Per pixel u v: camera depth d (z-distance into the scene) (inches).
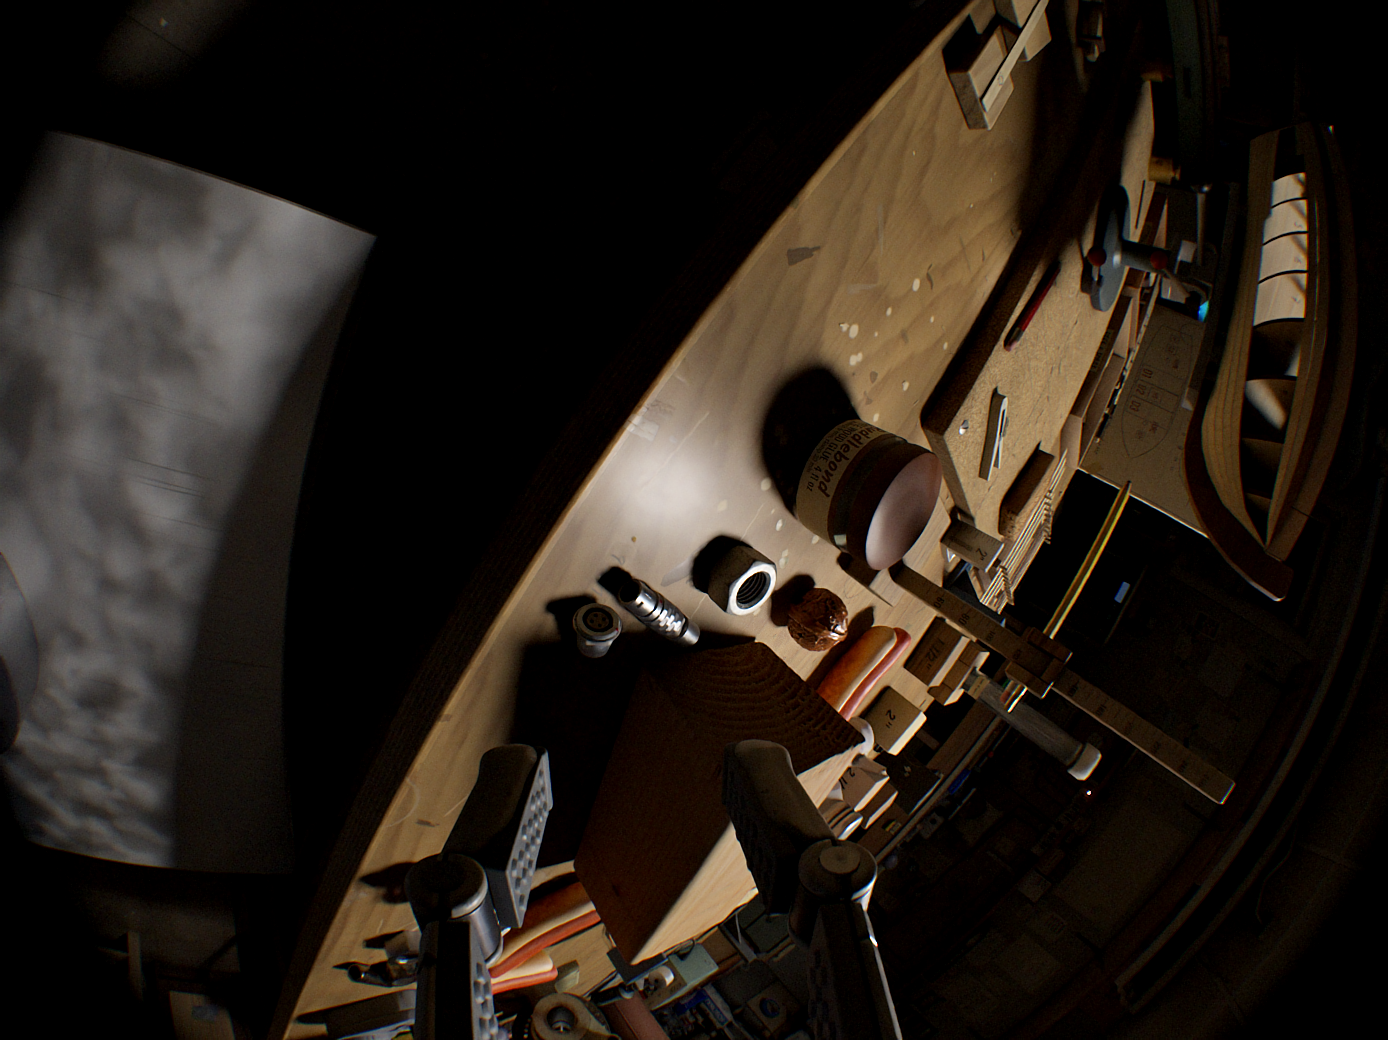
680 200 24.99
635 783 8.74
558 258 32.79
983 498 14.90
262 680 9.20
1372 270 27.10
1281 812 27.54
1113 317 19.51
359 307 22.18
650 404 6.69
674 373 6.69
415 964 8.81
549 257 32.36
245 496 7.74
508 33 22.34
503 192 28.19
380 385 29.08
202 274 5.59
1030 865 55.86
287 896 14.92
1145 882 46.50
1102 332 18.25
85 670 5.55
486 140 25.71
